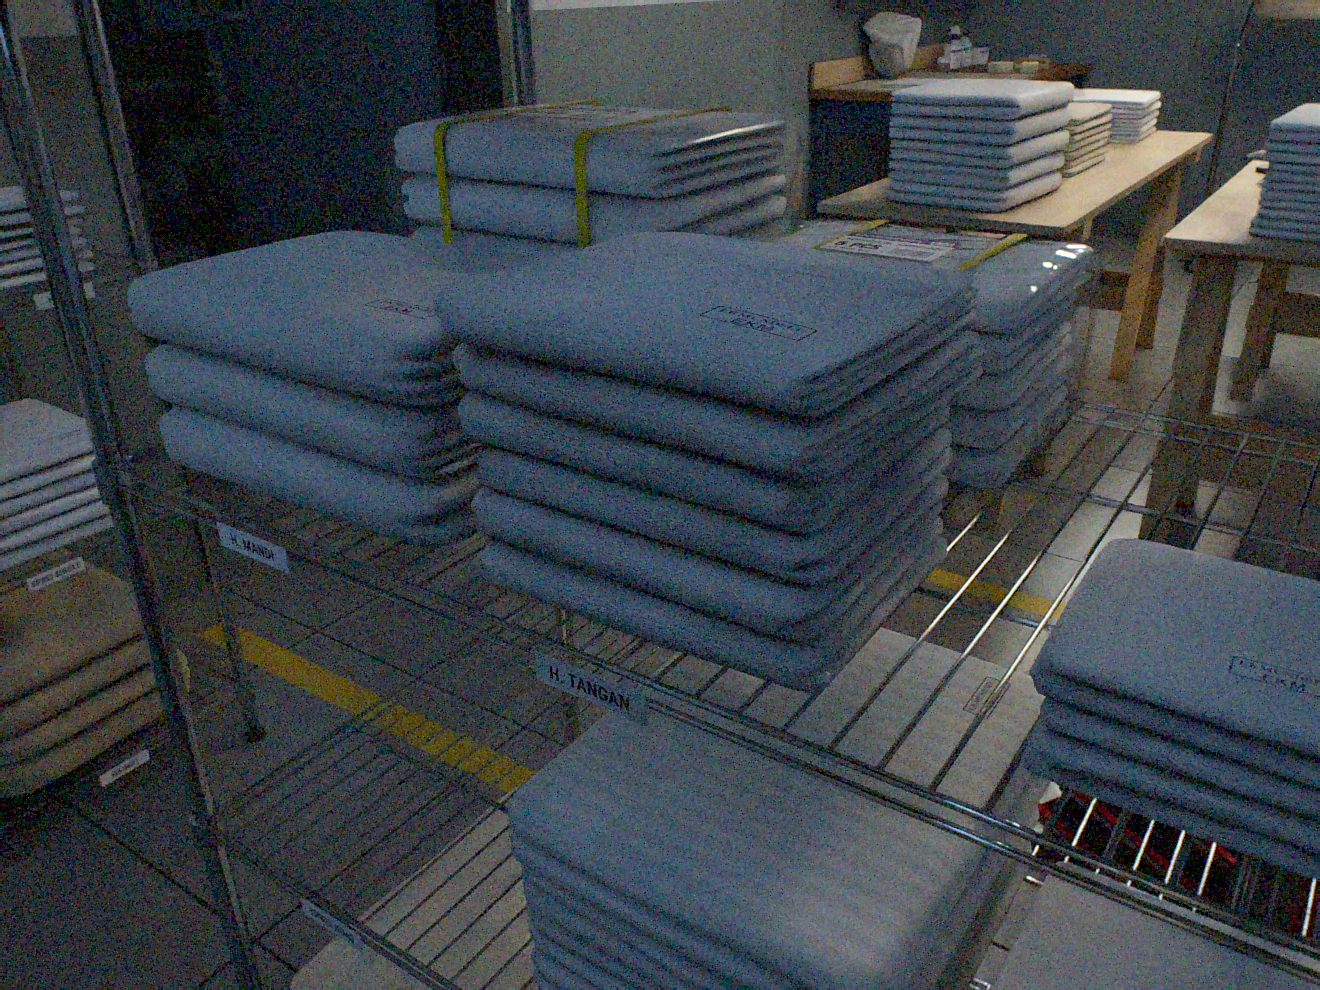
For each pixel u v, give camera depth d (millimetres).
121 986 1507
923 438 665
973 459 827
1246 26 4491
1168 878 993
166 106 4782
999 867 839
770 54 4089
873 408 561
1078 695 497
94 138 2104
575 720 1612
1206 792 480
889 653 976
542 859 798
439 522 754
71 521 1630
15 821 1647
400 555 2633
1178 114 5226
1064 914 796
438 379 711
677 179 905
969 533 2670
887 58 4593
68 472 1614
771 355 522
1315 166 2090
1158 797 492
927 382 612
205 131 4879
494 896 1281
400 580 728
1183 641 498
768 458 534
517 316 599
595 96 3308
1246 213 2400
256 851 1737
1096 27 5293
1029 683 934
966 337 653
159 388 871
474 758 1933
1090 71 5380
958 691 923
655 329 555
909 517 669
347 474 775
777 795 812
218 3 3484
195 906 1636
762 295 602
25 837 1779
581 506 643
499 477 676
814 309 582
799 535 571
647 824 787
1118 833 499
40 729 1682
